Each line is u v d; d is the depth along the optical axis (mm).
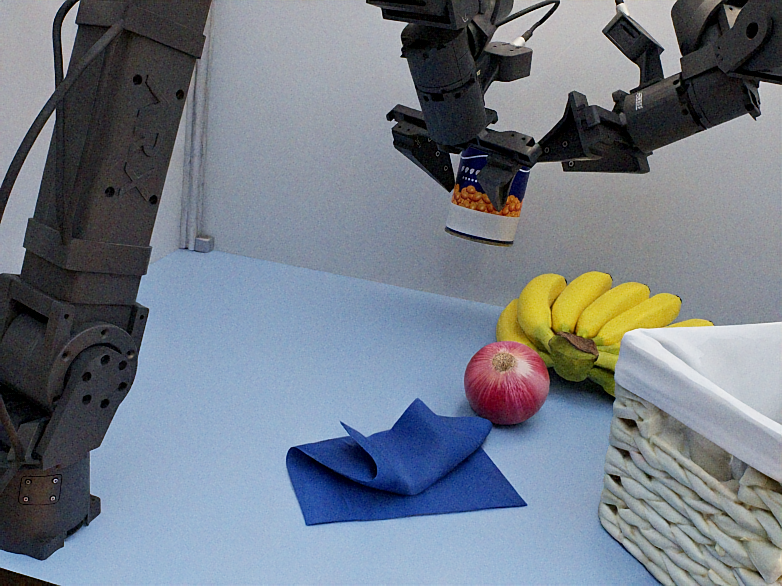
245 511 497
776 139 823
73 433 411
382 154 913
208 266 932
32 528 424
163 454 544
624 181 869
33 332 414
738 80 631
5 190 322
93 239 401
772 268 865
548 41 839
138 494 497
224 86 925
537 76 853
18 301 423
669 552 477
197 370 673
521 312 756
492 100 870
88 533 454
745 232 859
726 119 661
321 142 923
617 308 770
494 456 606
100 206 399
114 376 424
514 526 522
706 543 450
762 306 881
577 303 769
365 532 494
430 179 911
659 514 486
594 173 873
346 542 482
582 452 631
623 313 761
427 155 778
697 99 654
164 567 437
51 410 406
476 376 639
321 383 684
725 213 858
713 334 525
